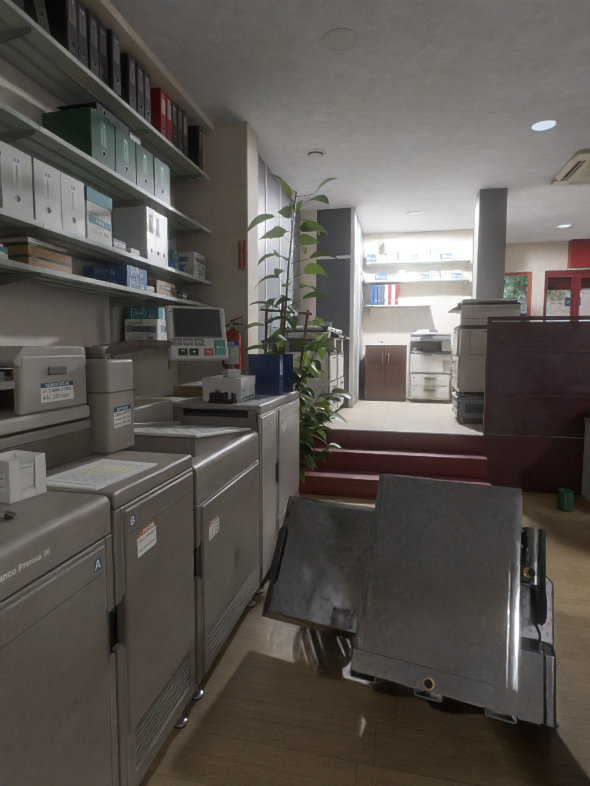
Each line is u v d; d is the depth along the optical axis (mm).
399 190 5859
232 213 4182
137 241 3235
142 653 1412
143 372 3834
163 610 1533
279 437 2947
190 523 1717
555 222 7305
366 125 4160
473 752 1641
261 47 3089
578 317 4461
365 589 1747
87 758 1170
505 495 1737
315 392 5443
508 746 1666
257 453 2524
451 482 1824
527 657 1703
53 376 1525
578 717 1799
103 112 2723
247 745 1667
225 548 2069
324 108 3869
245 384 2809
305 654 2165
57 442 1548
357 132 4295
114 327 3436
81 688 1141
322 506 2433
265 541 2687
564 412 4566
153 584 1467
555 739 1697
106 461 1594
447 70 3336
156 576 1484
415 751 1644
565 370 4536
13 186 2118
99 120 2693
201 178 4140
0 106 2012
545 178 5432
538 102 3763
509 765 1590
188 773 1556
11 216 2080
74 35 2479
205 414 2662
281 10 2751
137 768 1415
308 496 4485
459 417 5711
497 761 1606
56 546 1058
